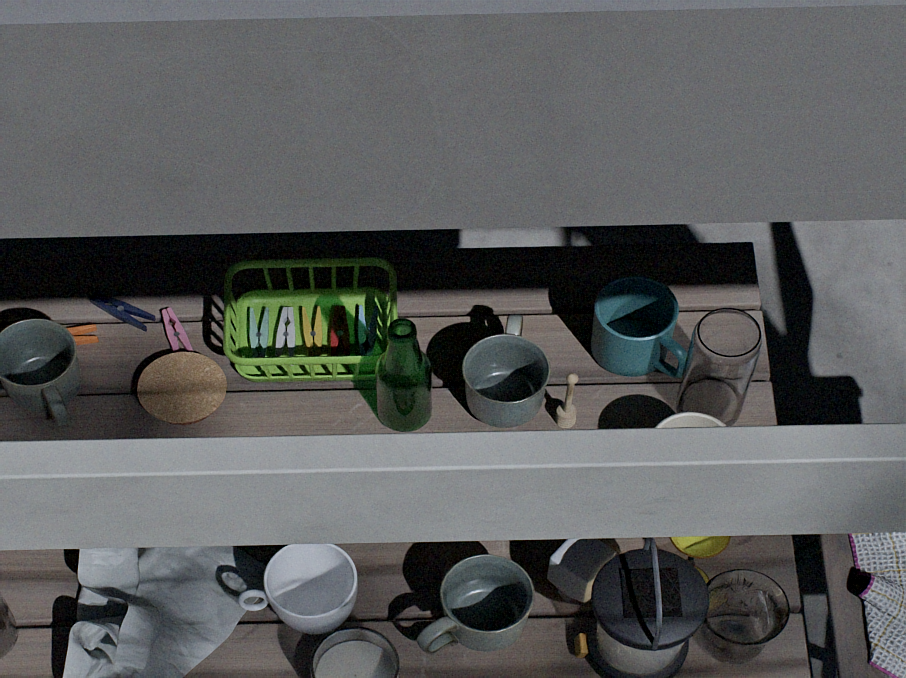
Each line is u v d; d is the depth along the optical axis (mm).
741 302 2253
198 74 421
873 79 427
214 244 3158
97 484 1026
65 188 460
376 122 438
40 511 1056
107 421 2191
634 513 1070
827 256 3128
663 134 444
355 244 3153
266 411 2194
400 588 2086
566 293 2263
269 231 478
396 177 458
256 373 2215
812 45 415
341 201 467
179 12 406
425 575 2093
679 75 424
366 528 1083
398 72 422
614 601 1902
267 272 2222
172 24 406
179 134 441
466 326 2244
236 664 2047
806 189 465
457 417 2186
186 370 2192
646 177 459
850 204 471
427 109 434
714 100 433
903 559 2370
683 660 2009
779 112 437
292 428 2183
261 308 2257
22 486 1027
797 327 3064
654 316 2213
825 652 2801
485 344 2141
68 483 1024
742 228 3156
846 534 2393
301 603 2072
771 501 1059
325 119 437
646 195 466
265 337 2224
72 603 2084
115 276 2284
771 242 3143
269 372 2180
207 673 2043
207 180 458
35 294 2274
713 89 429
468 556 2103
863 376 3020
